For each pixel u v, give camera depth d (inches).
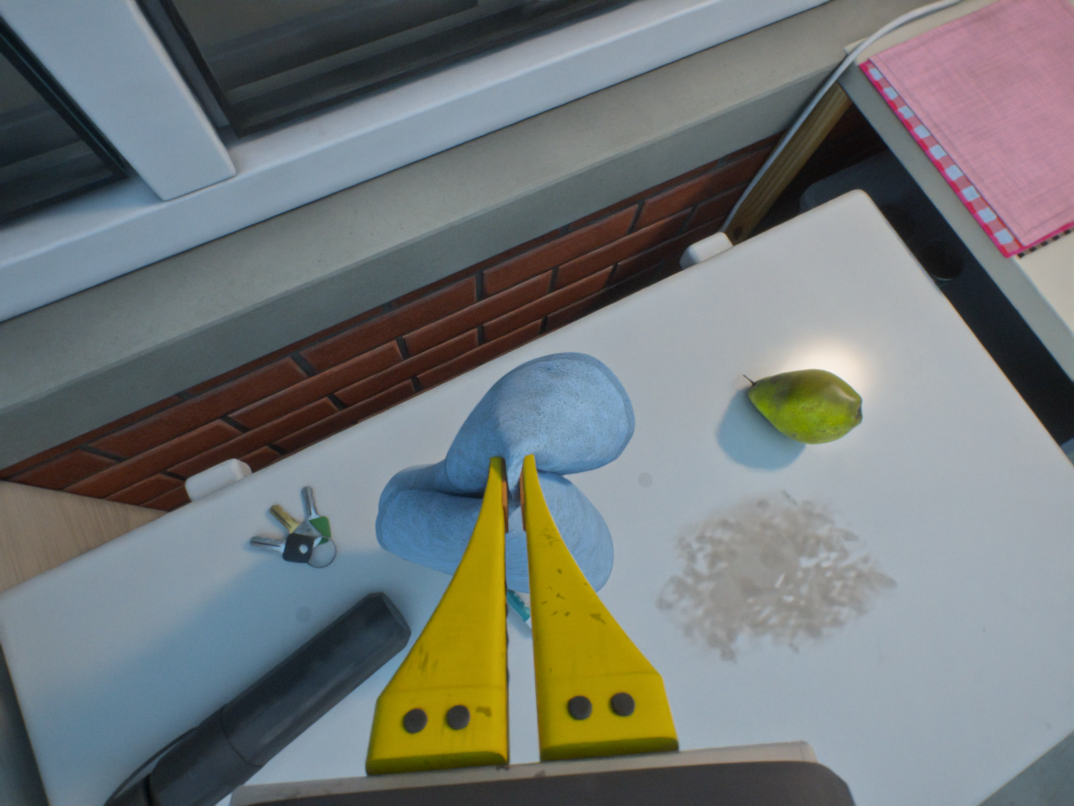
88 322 18.17
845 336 22.15
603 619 4.81
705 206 32.13
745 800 3.51
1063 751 50.47
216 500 18.84
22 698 16.97
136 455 25.86
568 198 22.53
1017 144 22.56
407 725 4.11
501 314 31.65
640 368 21.17
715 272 22.49
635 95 22.16
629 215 28.32
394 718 4.19
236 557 18.39
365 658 16.15
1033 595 19.96
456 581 5.28
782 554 19.66
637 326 21.62
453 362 34.63
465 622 4.87
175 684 17.31
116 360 17.98
